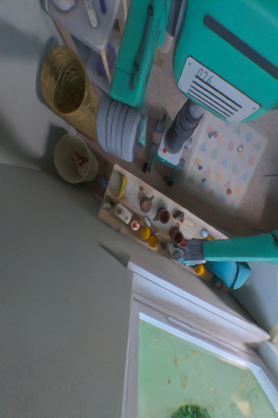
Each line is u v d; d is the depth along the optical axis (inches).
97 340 8.97
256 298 28.36
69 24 22.88
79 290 11.61
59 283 11.08
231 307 27.47
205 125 47.19
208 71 11.02
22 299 8.52
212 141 48.34
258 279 29.36
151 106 45.92
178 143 28.50
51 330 8.00
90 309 10.65
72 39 31.67
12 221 14.09
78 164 45.69
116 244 23.94
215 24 8.16
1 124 23.93
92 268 15.02
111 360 8.40
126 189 27.67
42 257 12.36
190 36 9.51
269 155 49.98
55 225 18.19
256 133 47.99
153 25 7.53
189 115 20.32
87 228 22.95
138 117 8.01
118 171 26.91
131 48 7.55
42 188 26.93
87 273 13.92
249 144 48.75
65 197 30.03
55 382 6.29
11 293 8.44
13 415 4.94
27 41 23.00
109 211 28.52
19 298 8.47
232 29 8.00
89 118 33.13
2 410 4.90
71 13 22.55
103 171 50.04
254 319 28.61
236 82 10.78
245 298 30.69
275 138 48.74
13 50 21.57
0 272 9.12
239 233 56.36
